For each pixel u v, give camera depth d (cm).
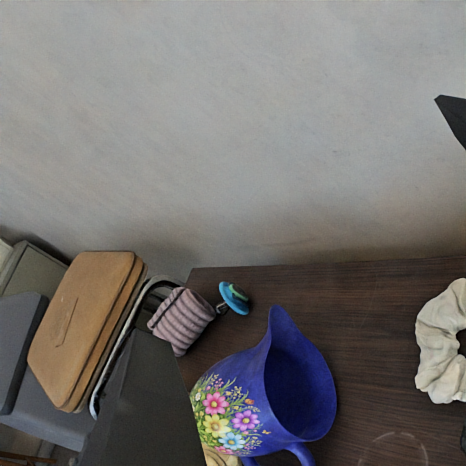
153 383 8.3
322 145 41.5
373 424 30.4
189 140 50.2
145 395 7.9
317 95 35.4
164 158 56.6
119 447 6.8
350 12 26.0
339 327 39.2
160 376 8.6
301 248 66.1
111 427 7.0
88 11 34.7
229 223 68.0
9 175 91.9
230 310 53.6
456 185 37.7
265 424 28.9
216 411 31.2
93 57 41.3
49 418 94.6
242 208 61.4
